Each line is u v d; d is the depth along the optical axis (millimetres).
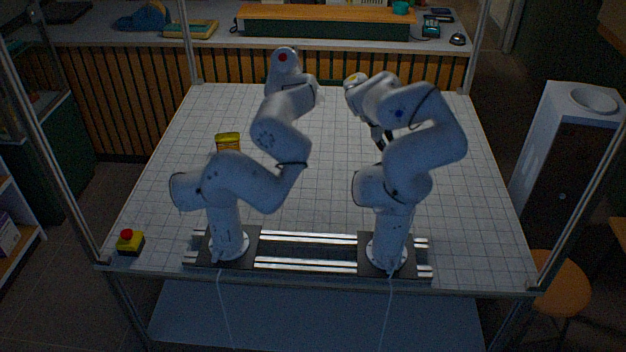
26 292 2153
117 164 2954
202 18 2539
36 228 2325
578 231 1082
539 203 1998
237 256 1310
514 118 3369
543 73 3534
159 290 2177
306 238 1382
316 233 1398
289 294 1896
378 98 913
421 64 2280
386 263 1254
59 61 2349
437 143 825
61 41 2333
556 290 1608
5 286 2135
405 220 1169
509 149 3061
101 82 2531
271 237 1385
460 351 1681
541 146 1876
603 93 1777
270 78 1134
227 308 1842
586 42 2873
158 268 1341
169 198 1582
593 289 2148
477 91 3689
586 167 1818
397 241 1220
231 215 1220
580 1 2953
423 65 2283
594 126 1690
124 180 2826
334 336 1741
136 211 1532
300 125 1937
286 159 924
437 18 2491
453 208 1535
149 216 1513
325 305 1852
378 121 910
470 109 2037
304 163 918
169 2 2773
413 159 825
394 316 1808
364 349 1696
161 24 2366
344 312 1825
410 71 2320
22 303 2102
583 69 2908
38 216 2446
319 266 1306
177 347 1941
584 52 2898
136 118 2674
